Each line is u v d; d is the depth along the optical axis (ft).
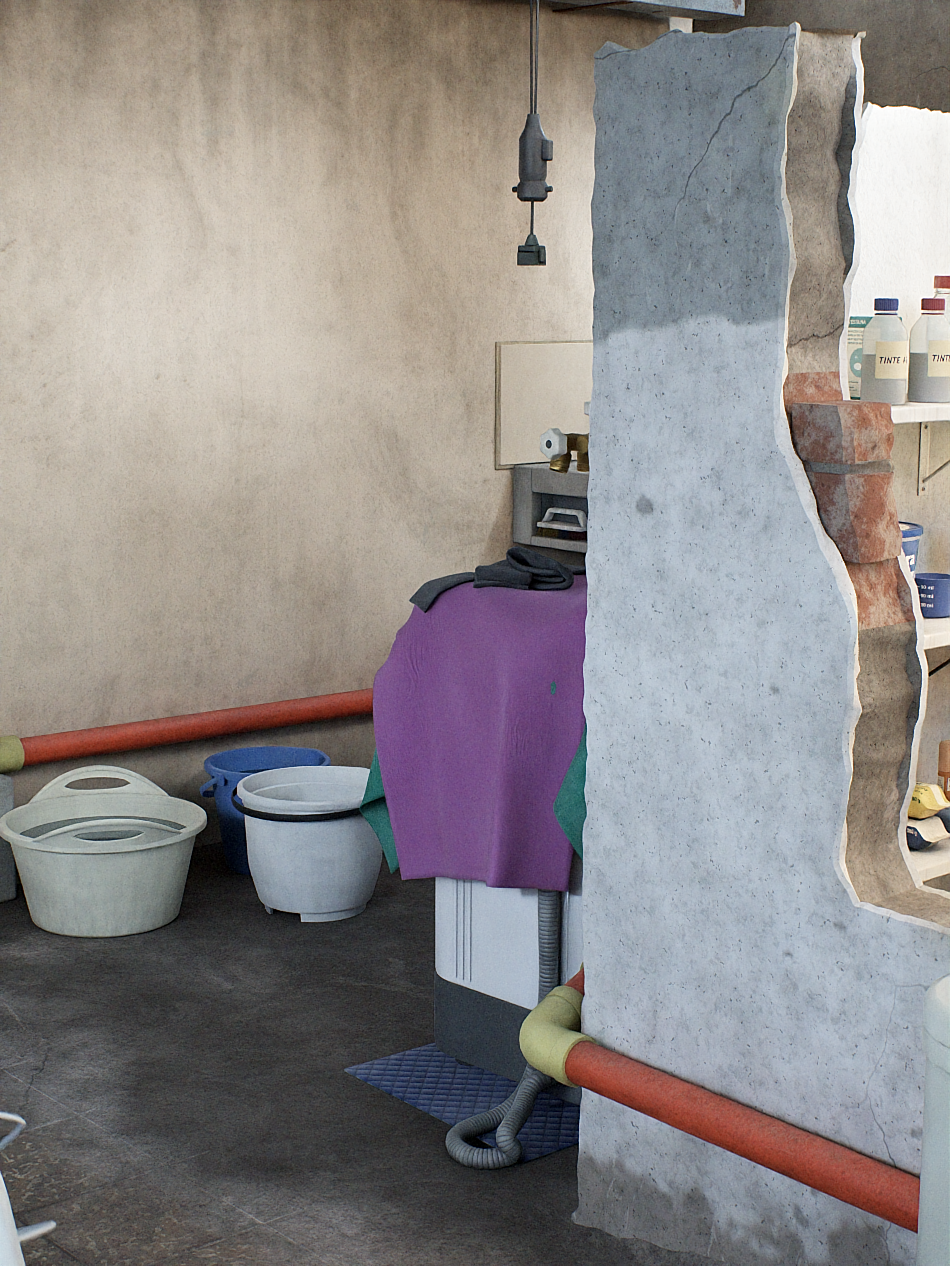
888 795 8.147
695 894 8.578
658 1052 8.849
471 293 16.648
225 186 14.959
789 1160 8.012
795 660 8.027
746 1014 8.434
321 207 15.550
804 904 8.131
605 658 8.826
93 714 14.818
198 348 14.993
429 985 12.554
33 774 14.556
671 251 8.278
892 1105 7.906
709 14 17.028
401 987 12.516
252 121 15.037
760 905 8.309
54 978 12.639
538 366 17.175
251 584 15.589
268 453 15.531
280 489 15.650
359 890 13.804
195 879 14.736
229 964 12.918
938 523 9.945
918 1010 7.760
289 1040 11.636
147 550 14.936
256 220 15.177
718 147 8.030
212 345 15.069
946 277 9.166
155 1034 11.715
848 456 7.849
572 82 17.067
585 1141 9.270
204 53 14.690
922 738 10.094
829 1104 8.148
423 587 10.756
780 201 7.845
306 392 15.689
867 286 9.348
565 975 10.328
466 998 10.881
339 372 15.872
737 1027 8.480
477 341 16.759
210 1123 10.485
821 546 7.873
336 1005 12.200
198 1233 9.277
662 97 8.221
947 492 9.960
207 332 15.026
